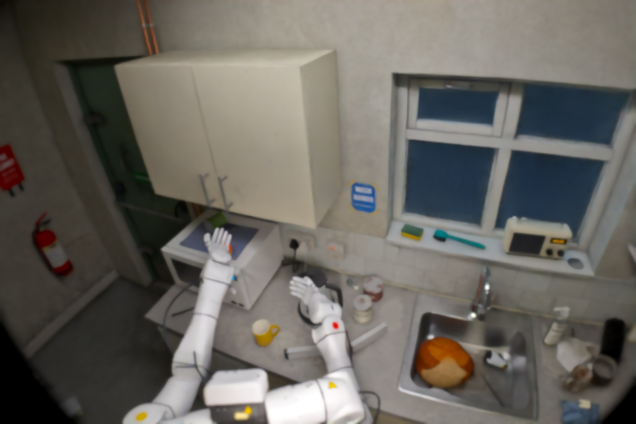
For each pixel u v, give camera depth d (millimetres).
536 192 1345
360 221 1549
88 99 2068
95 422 1710
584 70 950
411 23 1076
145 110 1271
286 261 1834
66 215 2405
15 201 2015
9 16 1782
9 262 1972
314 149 1128
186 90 1145
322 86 1126
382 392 1176
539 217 1390
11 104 1923
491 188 1381
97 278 2708
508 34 987
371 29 1130
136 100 1264
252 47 1325
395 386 1194
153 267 2814
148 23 1454
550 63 979
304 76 986
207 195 1313
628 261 1163
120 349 2240
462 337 1490
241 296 1485
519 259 1345
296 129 1056
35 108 2093
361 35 1152
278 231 1720
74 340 2274
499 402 1231
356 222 1561
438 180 1484
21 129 2015
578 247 1352
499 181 1352
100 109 2066
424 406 1116
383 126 1283
